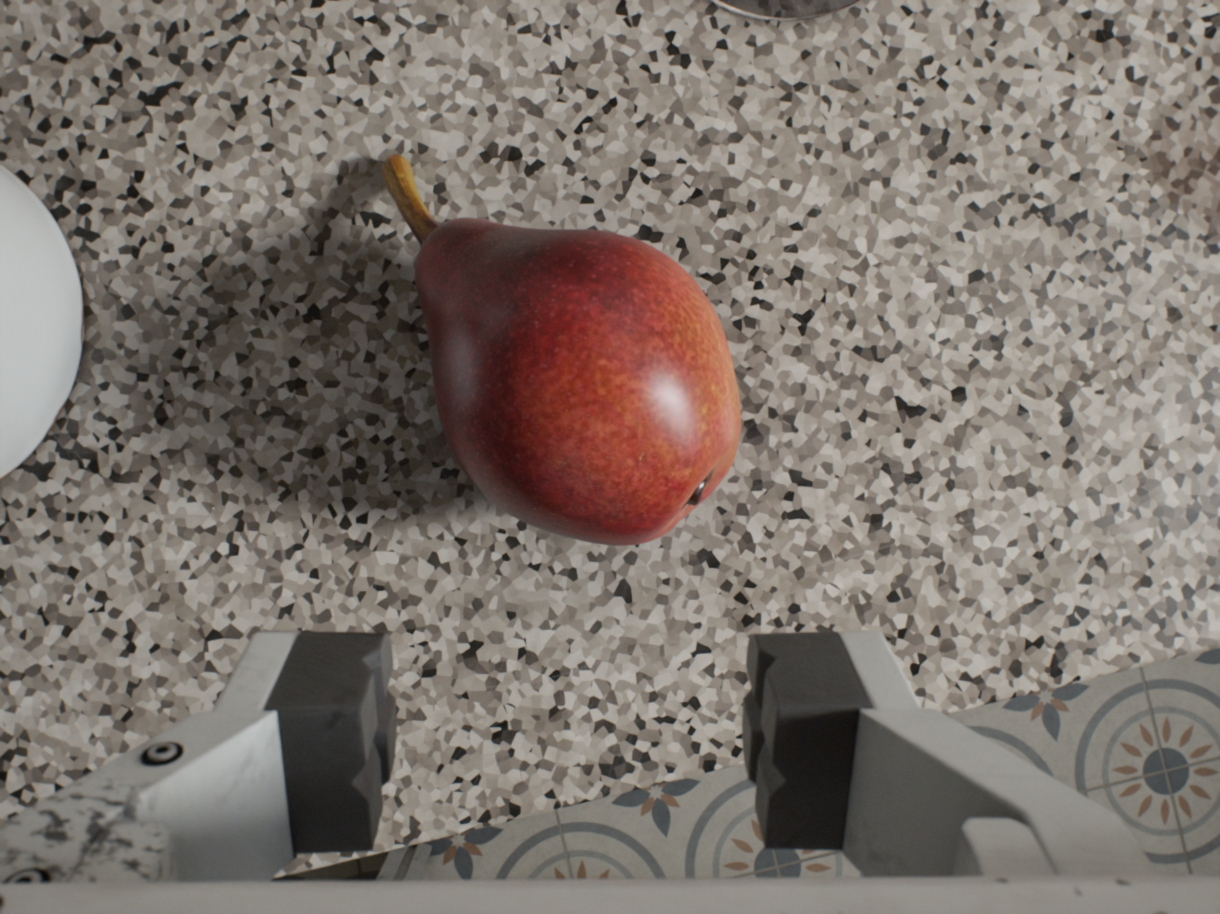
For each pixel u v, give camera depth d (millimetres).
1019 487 271
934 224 271
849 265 271
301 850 108
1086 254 272
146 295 267
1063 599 270
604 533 218
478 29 270
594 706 267
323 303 268
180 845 93
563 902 68
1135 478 271
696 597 268
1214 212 273
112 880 79
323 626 266
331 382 268
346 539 267
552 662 267
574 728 267
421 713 266
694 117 271
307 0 269
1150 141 273
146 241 267
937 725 100
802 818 108
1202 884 71
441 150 269
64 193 267
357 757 104
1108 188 273
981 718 1171
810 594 269
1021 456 271
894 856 102
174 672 265
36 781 264
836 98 272
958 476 270
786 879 71
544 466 206
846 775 106
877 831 104
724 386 215
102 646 265
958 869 86
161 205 268
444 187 269
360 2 270
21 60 268
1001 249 272
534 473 208
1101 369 272
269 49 269
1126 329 272
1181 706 1176
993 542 270
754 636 116
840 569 269
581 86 270
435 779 266
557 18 271
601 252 211
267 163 268
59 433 266
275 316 268
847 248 271
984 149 272
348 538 267
